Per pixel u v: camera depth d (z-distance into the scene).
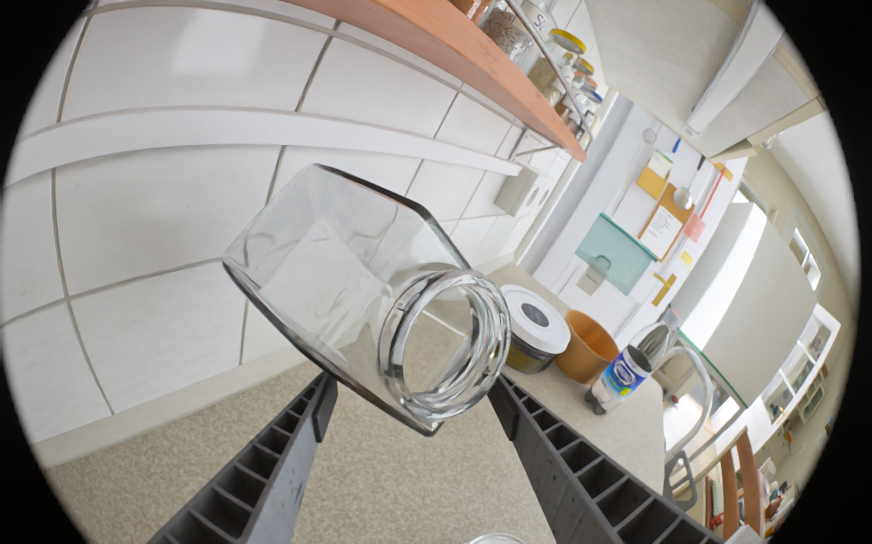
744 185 2.217
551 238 1.643
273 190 0.196
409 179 0.311
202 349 0.219
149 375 0.177
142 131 0.089
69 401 0.097
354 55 0.169
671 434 2.215
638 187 1.316
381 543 0.215
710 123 0.369
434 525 0.250
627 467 0.410
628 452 0.445
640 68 0.407
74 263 0.089
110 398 0.142
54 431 0.074
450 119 0.294
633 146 1.274
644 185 1.266
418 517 0.252
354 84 0.187
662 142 1.190
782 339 1.015
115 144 0.079
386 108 0.224
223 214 0.173
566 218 1.580
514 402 0.097
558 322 0.572
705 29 0.156
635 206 1.346
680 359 2.824
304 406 0.093
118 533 0.074
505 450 0.368
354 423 0.317
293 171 0.199
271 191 0.196
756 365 1.164
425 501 0.271
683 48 0.236
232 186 0.167
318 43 0.144
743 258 1.200
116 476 0.121
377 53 0.181
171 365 0.195
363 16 0.109
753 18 0.057
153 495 0.137
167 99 0.098
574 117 0.399
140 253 0.132
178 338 0.191
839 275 1.005
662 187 1.218
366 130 0.208
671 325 0.425
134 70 0.071
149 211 0.126
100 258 0.106
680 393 2.827
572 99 0.285
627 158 1.306
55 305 0.080
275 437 0.075
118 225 0.110
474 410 0.407
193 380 0.226
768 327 1.101
